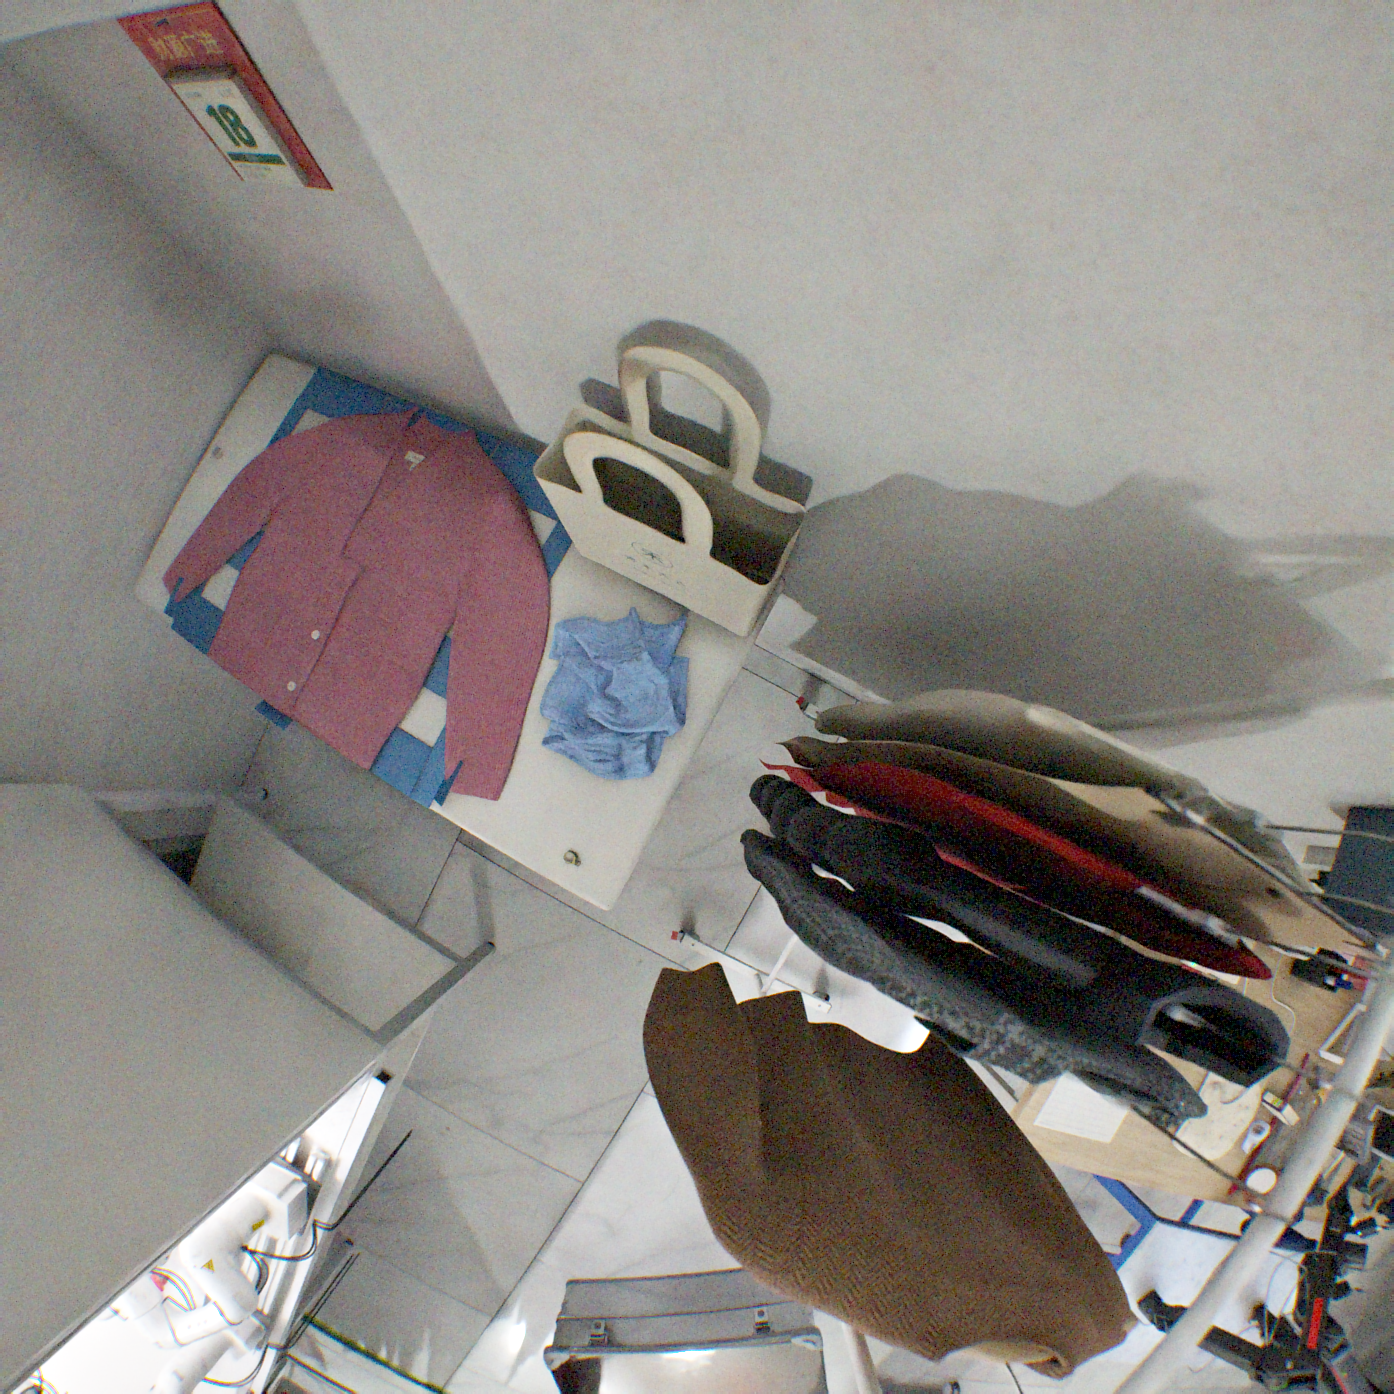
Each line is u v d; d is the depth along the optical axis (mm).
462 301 650
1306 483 291
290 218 562
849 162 286
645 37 241
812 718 1648
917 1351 276
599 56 263
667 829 1691
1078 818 452
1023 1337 282
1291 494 309
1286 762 621
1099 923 706
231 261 732
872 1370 365
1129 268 253
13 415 585
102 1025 562
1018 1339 281
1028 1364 289
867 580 912
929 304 371
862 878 483
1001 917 389
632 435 720
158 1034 628
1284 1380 490
